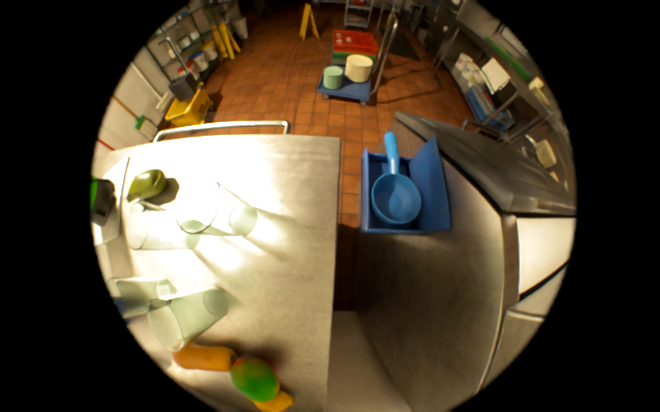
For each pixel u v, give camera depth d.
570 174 0.542
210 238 0.236
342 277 1.031
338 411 0.178
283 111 1.405
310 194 0.270
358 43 1.370
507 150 0.351
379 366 0.347
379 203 0.346
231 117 1.365
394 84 1.649
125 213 0.223
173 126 1.321
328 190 0.274
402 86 1.653
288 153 0.290
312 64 1.676
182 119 1.024
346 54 1.570
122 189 0.236
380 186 0.345
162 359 0.135
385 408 0.176
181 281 0.206
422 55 2.054
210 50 1.327
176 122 1.028
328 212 0.263
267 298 0.217
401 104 1.542
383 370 0.325
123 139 0.740
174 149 0.281
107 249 0.183
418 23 2.413
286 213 0.258
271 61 1.685
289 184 0.273
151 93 0.919
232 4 1.139
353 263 1.063
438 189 0.254
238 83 1.531
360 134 1.371
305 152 0.292
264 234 0.246
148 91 0.869
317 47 1.840
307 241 0.248
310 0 3.122
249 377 0.123
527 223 0.131
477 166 0.175
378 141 1.362
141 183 0.195
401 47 2.044
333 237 0.252
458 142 0.246
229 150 0.286
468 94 1.407
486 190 0.159
